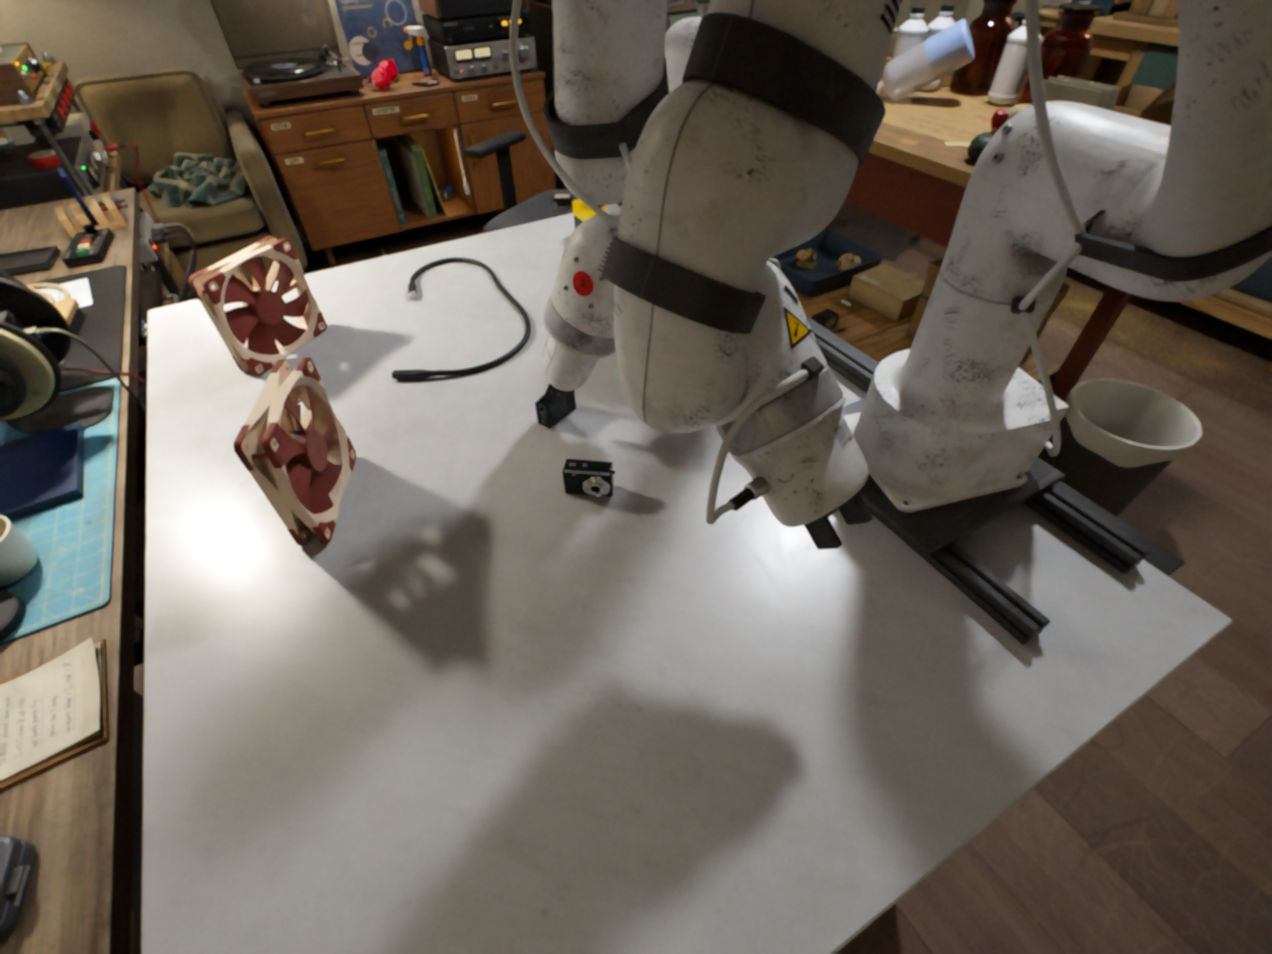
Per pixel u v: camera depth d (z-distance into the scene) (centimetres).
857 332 180.0
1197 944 99.3
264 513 55.5
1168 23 203.2
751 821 36.7
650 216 26.0
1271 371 210.5
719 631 46.0
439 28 245.7
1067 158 34.1
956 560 47.9
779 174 24.2
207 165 232.3
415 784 38.5
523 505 55.7
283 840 36.4
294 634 46.4
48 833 46.8
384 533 53.5
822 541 37.3
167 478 59.0
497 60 258.7
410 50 265.4
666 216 25.4
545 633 46.1
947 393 47.0
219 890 34.6
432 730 41.0
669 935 32.8
